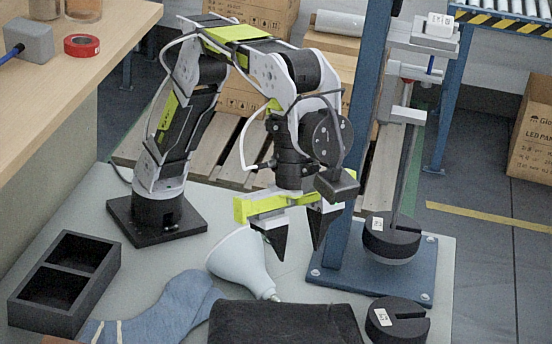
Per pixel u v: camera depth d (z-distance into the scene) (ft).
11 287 4.545
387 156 10.622
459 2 10.267
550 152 11.153
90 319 4.365
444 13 12.442
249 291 4.739
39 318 4.228
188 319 4.405
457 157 11.752
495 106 12.954
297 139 3.470
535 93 11.840
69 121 5.069
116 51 3.536
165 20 13.426
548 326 8.904
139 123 10.620
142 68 12.997
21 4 3.842
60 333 4.246
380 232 4.881
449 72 12.418
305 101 3.478
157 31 13.519
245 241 4.623
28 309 4.214
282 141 3.611
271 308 4.425
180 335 4.305
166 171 4.861
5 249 4.545
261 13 11.475
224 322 4.317
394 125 11.349
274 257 5.027
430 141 12.057
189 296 4.532
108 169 5.629
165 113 4.522
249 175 9.992
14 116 2.989
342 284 4.824
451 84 10.677
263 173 9.953
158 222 5.045
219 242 4.605
